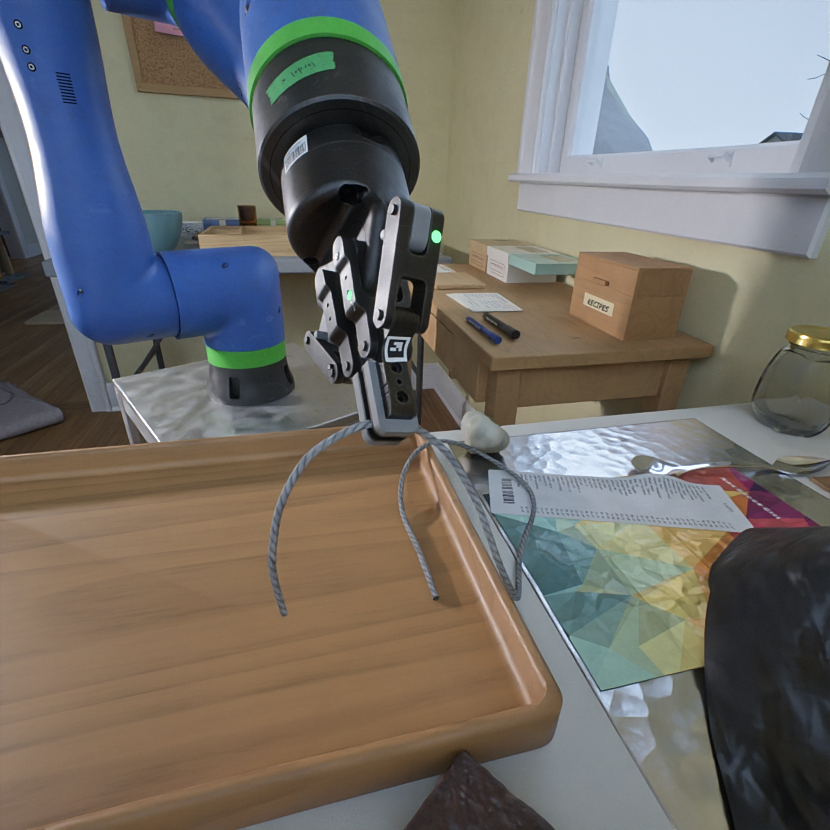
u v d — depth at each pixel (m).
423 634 0.270
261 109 0.274
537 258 1.087
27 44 0.524
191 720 0.224
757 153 0.753
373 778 0.197
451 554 0.329
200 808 0.177
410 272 0.220
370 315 0.236
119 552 0.320
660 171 0.950
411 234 0.217
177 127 1.750
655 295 0.754
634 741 0.228
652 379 0.813
